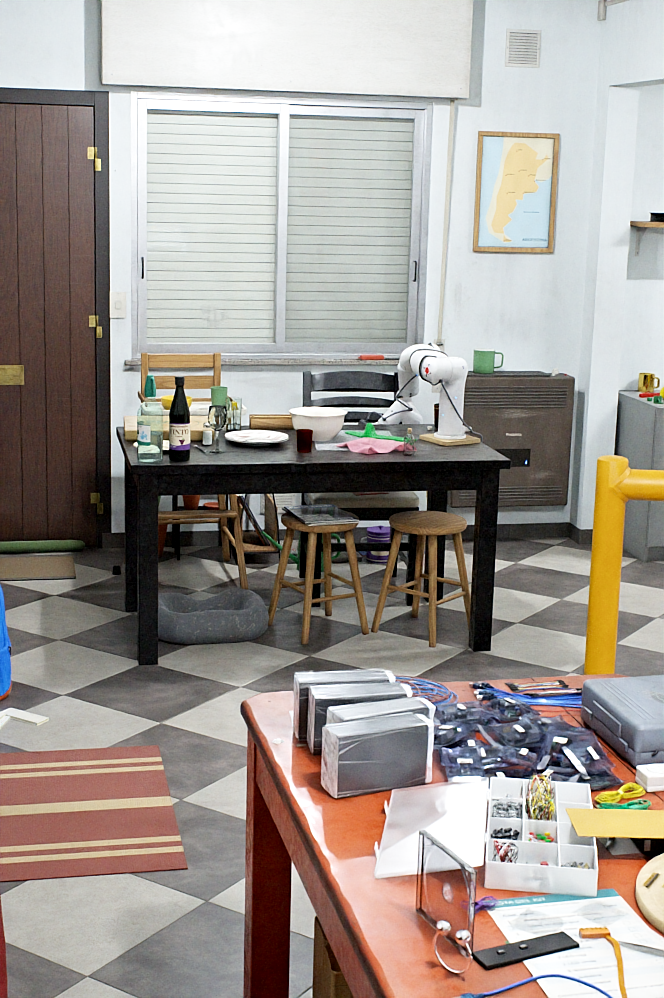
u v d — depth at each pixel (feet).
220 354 21.402
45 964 11.046
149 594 17.542
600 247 23.152
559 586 21.637
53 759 14.811
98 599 20.346
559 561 23.045
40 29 21.231
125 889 12.223
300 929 11.659
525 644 18.913
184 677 17.336
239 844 13.095
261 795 9.664
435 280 23.229
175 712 16.216
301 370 23.100
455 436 18.995
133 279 22.300
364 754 8.239
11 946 11.286
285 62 21.619
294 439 18.974
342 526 18.583
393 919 6.920
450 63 22.116
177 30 21.213
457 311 23.411
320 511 19.027
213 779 14.469
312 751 8.829
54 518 22.808
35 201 21.732
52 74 21.396
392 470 17.726
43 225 21.830
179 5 21.144
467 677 17.610
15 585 20.904
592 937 6.783
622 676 10.389
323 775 8.352
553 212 23.323
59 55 21.360
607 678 9.494
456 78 22.183
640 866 7.524
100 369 22.445
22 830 13.218
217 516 20.546
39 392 22.345
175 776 14.515
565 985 6.383
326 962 9.702
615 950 6.656
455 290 23.330
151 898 12.085
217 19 21.293
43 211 21.786
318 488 17.707
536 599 20.938
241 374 22.919
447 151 22.824
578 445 24.138
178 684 17.096
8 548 22.508
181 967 11.057
